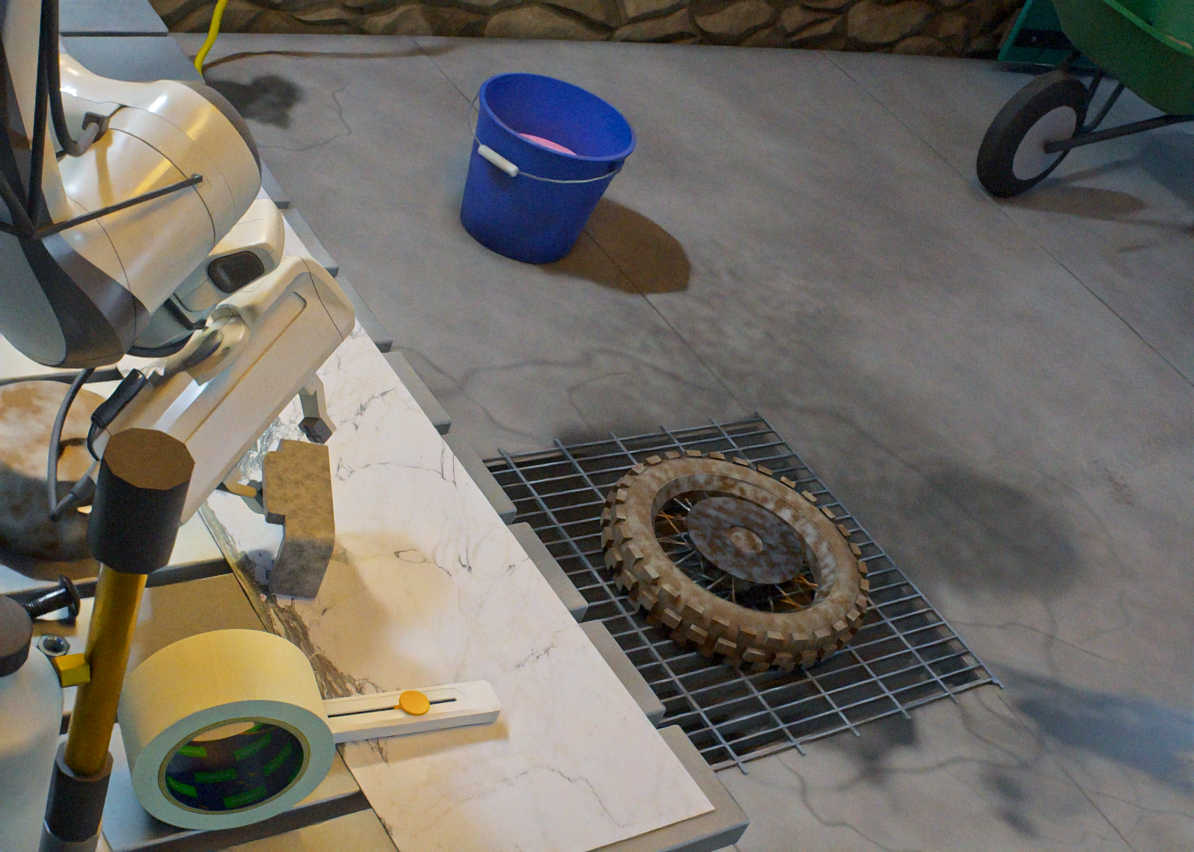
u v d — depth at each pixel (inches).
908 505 113.65
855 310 132.24
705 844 42.23
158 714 34.38
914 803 91.22
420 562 46.06
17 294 33.86
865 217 145.95
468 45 145.44
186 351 42.60
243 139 36.75
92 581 41.39
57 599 39.57
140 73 61.24
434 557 46.42
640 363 115.73
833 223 142.83
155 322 39.96
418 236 118.52
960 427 124.00
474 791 40.40
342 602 43.82
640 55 156.33
